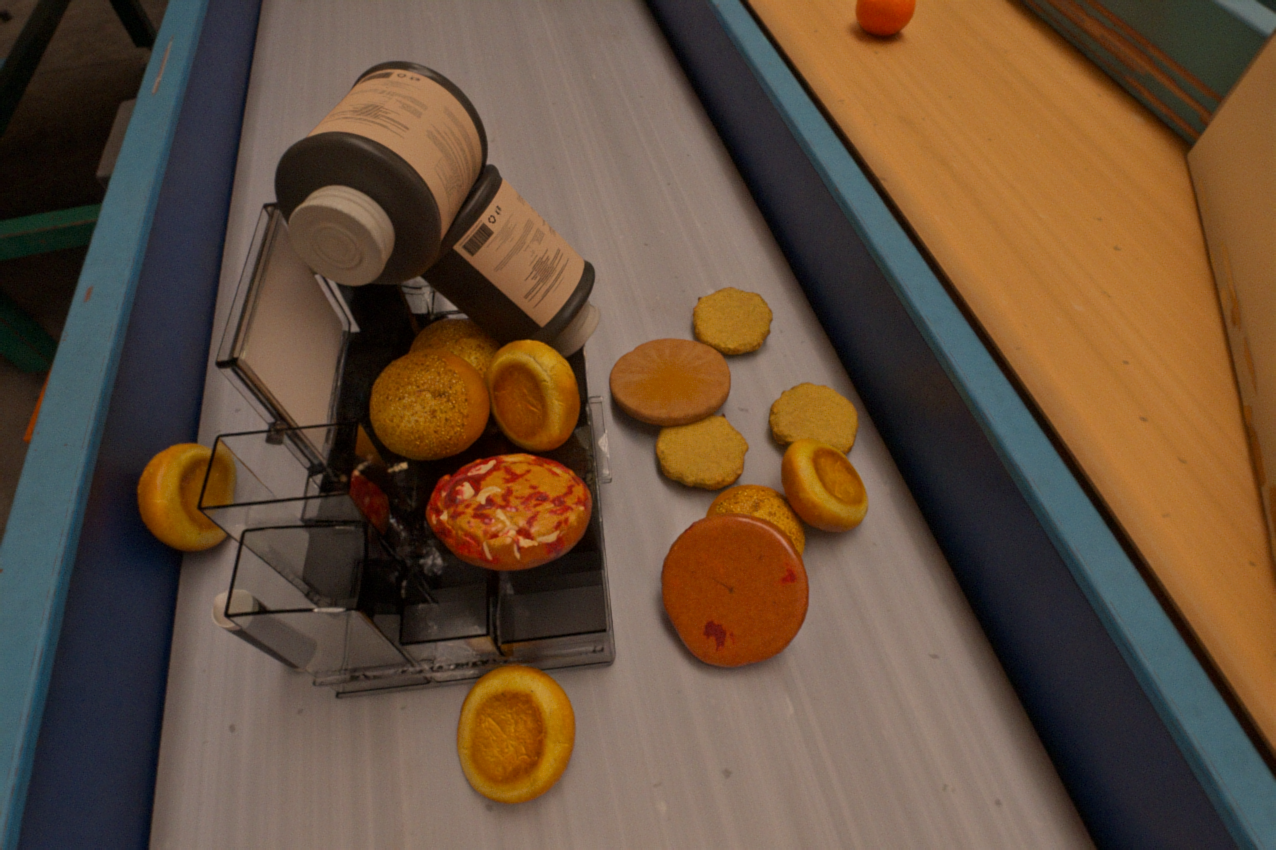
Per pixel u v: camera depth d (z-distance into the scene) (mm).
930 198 528
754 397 568
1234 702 379
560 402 433
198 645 451
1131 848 367
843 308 579
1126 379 428
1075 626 378
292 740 418
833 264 580
